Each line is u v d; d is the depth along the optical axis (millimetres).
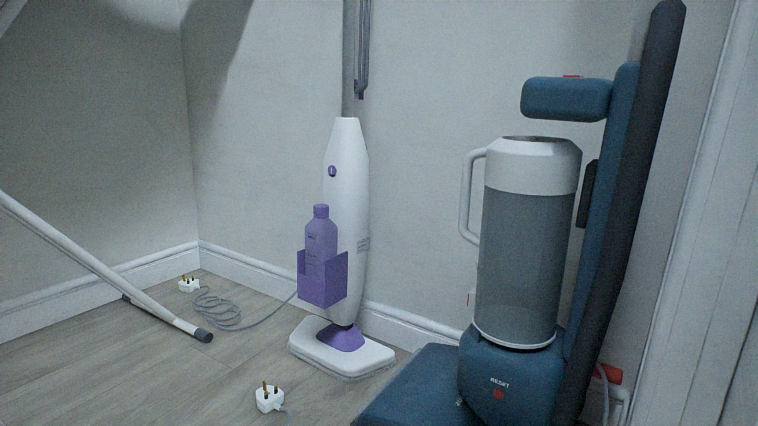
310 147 1106
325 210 889
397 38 909
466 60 842
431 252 983
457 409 775
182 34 1271
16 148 1003
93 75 1105
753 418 368
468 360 700
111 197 1199
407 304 1053
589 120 556
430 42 872
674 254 471
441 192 935
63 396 881
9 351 1012
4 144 984
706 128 433
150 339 1074
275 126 1155
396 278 1053
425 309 1028
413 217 988
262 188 1237
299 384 938
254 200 1267
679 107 680
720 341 447
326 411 866
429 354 949
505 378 663
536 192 605
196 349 1042
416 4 870
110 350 1027
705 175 437
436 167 928
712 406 464
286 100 1113
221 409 861
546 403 652
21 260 1053
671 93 682
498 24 795
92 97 1113
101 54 1112
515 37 785
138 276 1293
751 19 393
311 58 1040
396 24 903
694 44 654
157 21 1212
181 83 1306
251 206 1281
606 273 556
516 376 652
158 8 1208
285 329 1137
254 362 1003
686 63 664
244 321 1166
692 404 474
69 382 920
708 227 440
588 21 719
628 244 541
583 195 602
